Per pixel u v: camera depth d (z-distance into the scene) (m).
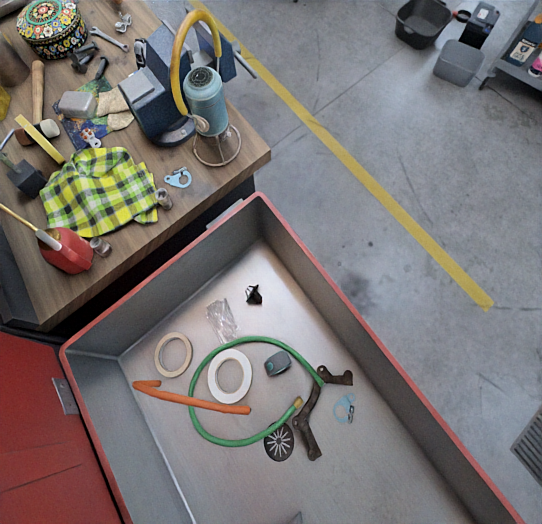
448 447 0.532
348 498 0.648
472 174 1.753
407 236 1.630
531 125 1.861
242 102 2.017
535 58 1.840
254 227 0.793
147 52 0.675
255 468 0.674
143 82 0.666
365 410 0.706
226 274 0.838
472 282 1.528
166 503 0.594
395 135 1.873
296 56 2.153
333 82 2.050
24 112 0.825
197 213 0.725
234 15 2.338
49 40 0.840
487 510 0.537
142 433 0.667
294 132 1.911
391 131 1.885
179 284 0.723
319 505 0.646
